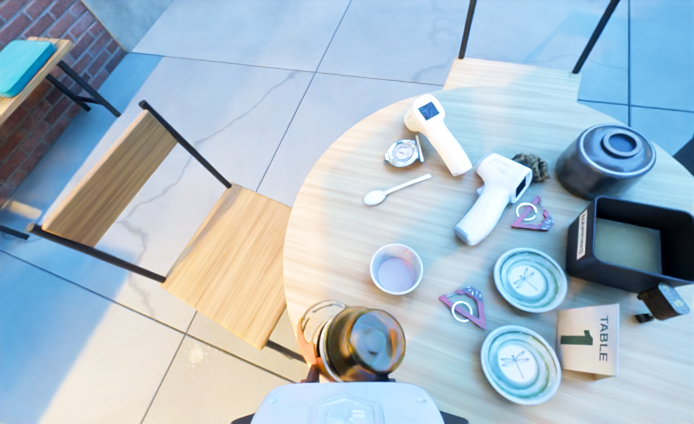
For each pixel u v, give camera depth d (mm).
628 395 411
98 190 703
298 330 342
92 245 735
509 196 515
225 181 1009
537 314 471
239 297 864
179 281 920
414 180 600
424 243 549
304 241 594
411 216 576
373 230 577
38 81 1597
